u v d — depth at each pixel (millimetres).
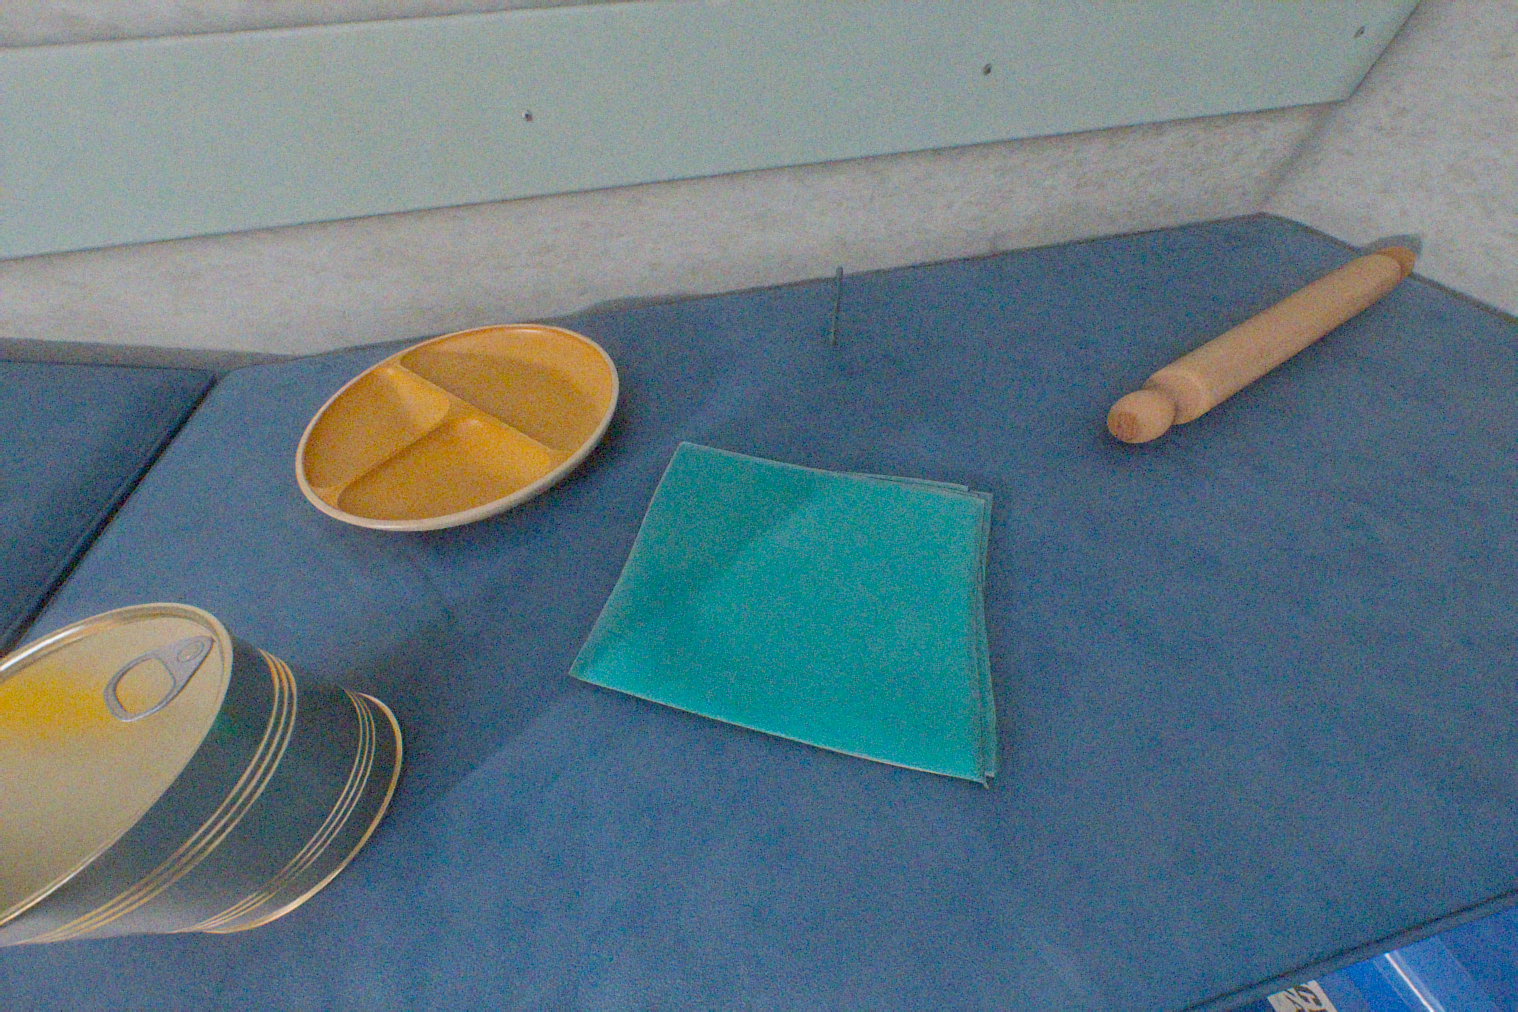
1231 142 567
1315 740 238
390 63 360
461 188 427
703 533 320
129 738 159
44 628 300
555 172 433
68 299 436
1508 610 275
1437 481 334
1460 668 257
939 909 203
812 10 389
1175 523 320
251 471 379
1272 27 472
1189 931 197
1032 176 545
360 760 219
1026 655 269
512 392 417
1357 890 203
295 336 501
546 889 211
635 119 417
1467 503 321
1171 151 559
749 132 443
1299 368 414
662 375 438
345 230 442
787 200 507
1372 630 271
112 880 145
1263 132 566
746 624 279
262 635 294
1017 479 347
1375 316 460
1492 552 298
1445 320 451
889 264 588
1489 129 465
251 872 181
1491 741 235
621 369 445
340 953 201
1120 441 367
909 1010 185
